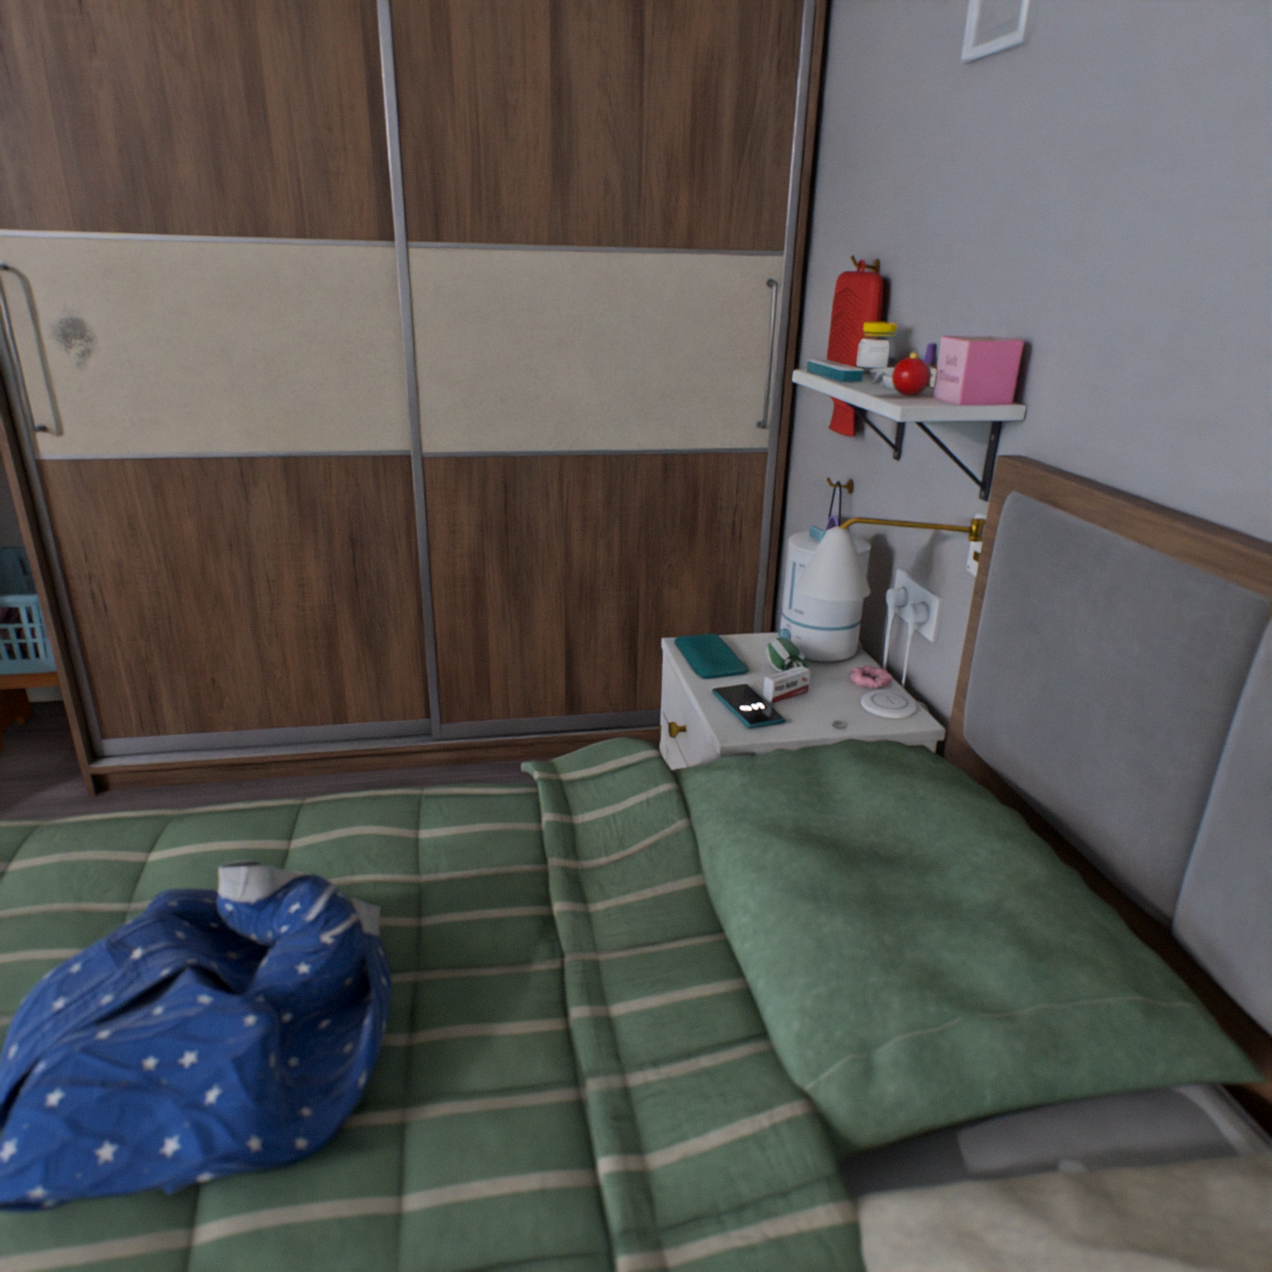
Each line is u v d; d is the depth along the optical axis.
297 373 2.084
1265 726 0.888
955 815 1.127
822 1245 0.702
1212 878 0.967
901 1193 0.733
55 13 1.762
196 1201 0.769
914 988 0.877
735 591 2.459
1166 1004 0.899
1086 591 1.133
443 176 1.954
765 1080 0.838
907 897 1.006
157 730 2.357
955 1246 0.667
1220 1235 0.653
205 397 2.070
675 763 1.841
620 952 1.003
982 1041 0.837
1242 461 0.988
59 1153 0.732
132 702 2.316
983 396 1.341
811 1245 0.702
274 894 0.952
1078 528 1.164
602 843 1.187
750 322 2.188
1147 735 1.045
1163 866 1.047
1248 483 0.982
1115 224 1.159
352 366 2.099
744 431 2.290
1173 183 1.064
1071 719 1.172
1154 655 1.027
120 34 1.791
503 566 2.316
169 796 2.361
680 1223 0.728
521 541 2.299
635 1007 0.926
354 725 2.446
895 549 1.795
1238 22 0.968
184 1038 0.805
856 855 1.058
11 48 1.770
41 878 1.144
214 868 1.166
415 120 1.905
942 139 1.552
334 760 2.462
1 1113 0.794
